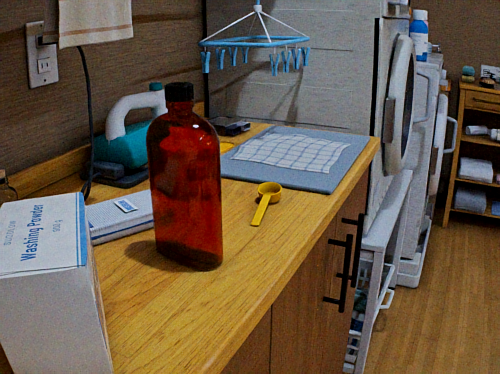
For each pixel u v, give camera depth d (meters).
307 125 1.167
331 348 1.048
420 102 1.637
